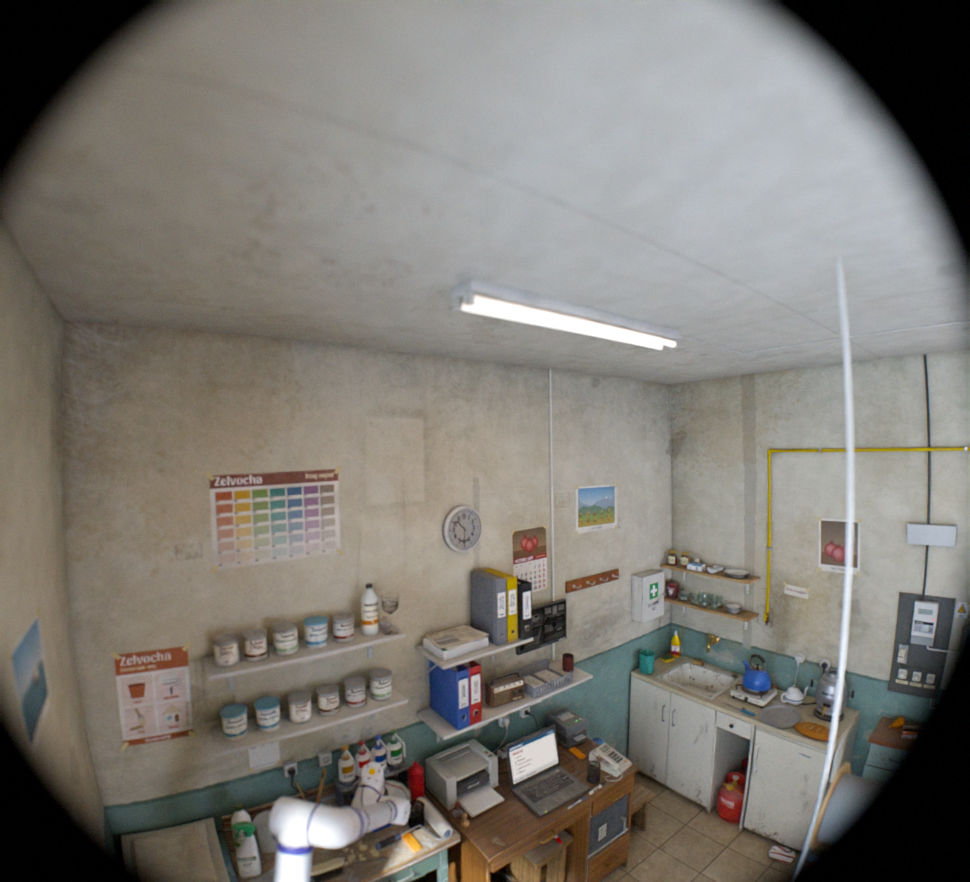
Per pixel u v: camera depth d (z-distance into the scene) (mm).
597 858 2468
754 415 3420
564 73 633
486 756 2548
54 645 1388
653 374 3480
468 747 2668
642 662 3613
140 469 1867
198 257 1242
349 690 2222
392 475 2525
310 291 1572
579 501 3350
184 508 1962
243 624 2086
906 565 2564
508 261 1352
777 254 1254
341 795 2156
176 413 1950
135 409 1858
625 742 3654
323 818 1341
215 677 1816
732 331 2160
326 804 2215
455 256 1312
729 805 2927
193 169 831
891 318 1811
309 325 2000
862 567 2790
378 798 1839
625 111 712
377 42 571
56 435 1603
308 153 816
